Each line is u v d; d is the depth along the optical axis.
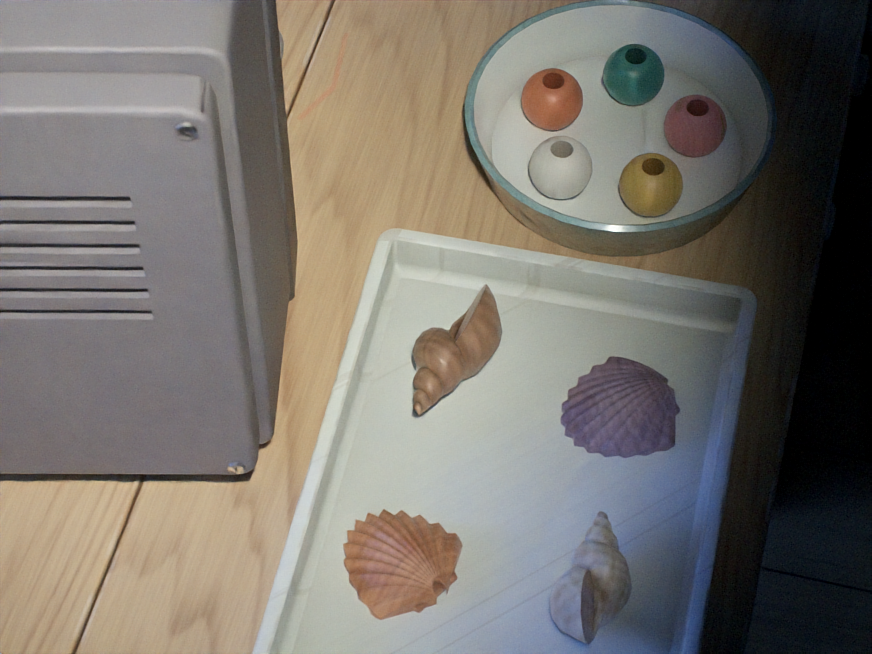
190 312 0.729
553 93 0.918
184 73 0.657
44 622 0.799
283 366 0.868
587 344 0.866
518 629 0.791
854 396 1.779
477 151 0.897
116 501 0.830
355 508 0.821
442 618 0.793
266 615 0.772
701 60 0.947
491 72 0.931
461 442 0.839
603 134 0.935
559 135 0.935
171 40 0.653
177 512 0.827
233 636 0.796
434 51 0.969
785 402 0.857
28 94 0.651
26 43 0.653
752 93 0.925
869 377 1.790
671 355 0.863
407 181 0.925
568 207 0.911
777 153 0.934
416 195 0.920
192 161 0.665
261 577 0.810
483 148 0.906
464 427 0.843
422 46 0.971
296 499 0.831
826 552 1.691
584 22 0.951
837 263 1.860
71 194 0.678
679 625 0.791
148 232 0.694
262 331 0.772
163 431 0.788
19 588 0.808
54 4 0.661
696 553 0.807
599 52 0.961
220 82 0.662
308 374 0.865
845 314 1.828
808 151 0.934
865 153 1.934
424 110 0.949
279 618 0.772
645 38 0.955
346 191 0.921
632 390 0.836
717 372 0.858
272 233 0.794
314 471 0.807
